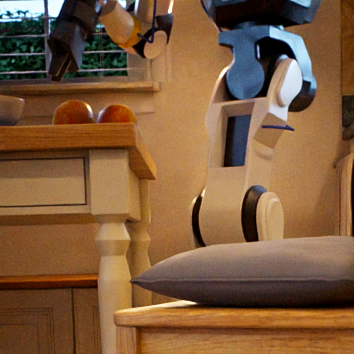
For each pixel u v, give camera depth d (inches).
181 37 112.88
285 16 78.64
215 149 78.22
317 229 115.31
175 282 51.12
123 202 60.89
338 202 104.76
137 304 91.39
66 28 78.32
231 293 49.78
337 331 45.57
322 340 46.00
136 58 114.88
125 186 60.78
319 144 114.21
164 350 50.49
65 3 79.48
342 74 112.90
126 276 62.01
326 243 50.30
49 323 99.08
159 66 112.47
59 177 61.50
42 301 98.82
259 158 77.46
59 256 115.70
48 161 61.39
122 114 67.94
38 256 115.70
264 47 85.36
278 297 48.55
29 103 113.19
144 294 91.33
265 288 48.49
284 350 47.05
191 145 114.24
